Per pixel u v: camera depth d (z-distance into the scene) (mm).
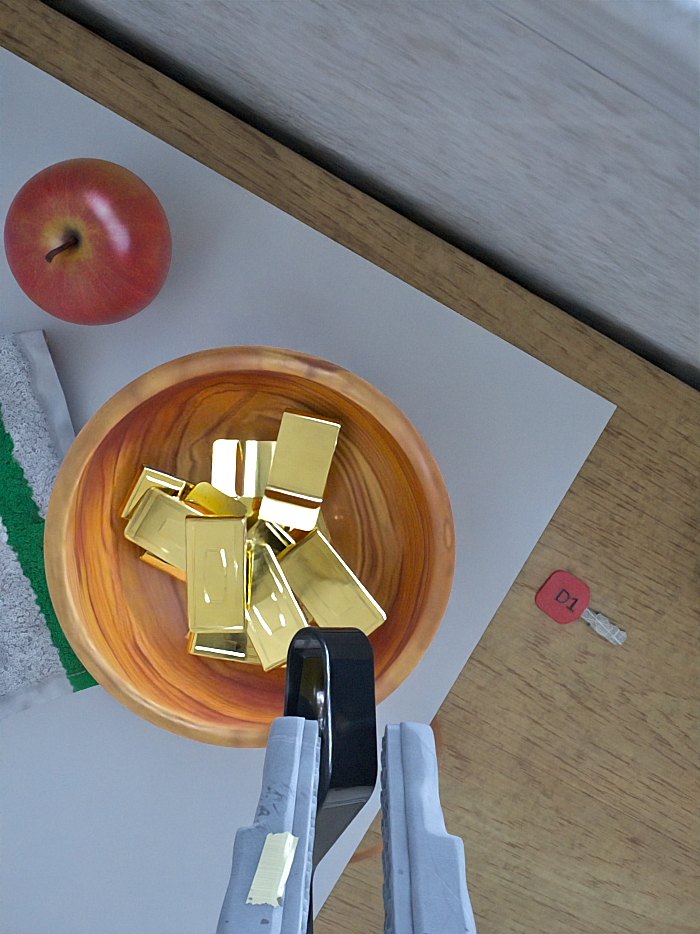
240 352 304
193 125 354
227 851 392
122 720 382
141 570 356
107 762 384
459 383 370
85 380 363
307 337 365
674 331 348
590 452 378
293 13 244
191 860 391
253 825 151
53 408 350
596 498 381
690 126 162
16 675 366
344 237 362
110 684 315
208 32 303
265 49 287
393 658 326
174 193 356
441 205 356
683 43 139
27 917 391
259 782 388
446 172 309
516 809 397
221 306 362
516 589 384
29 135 350
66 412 354
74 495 310
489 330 370
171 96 352
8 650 362
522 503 378
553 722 393
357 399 307
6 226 304
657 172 215
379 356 368
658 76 151
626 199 243
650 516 383
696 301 296
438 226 393
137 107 352
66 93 349
